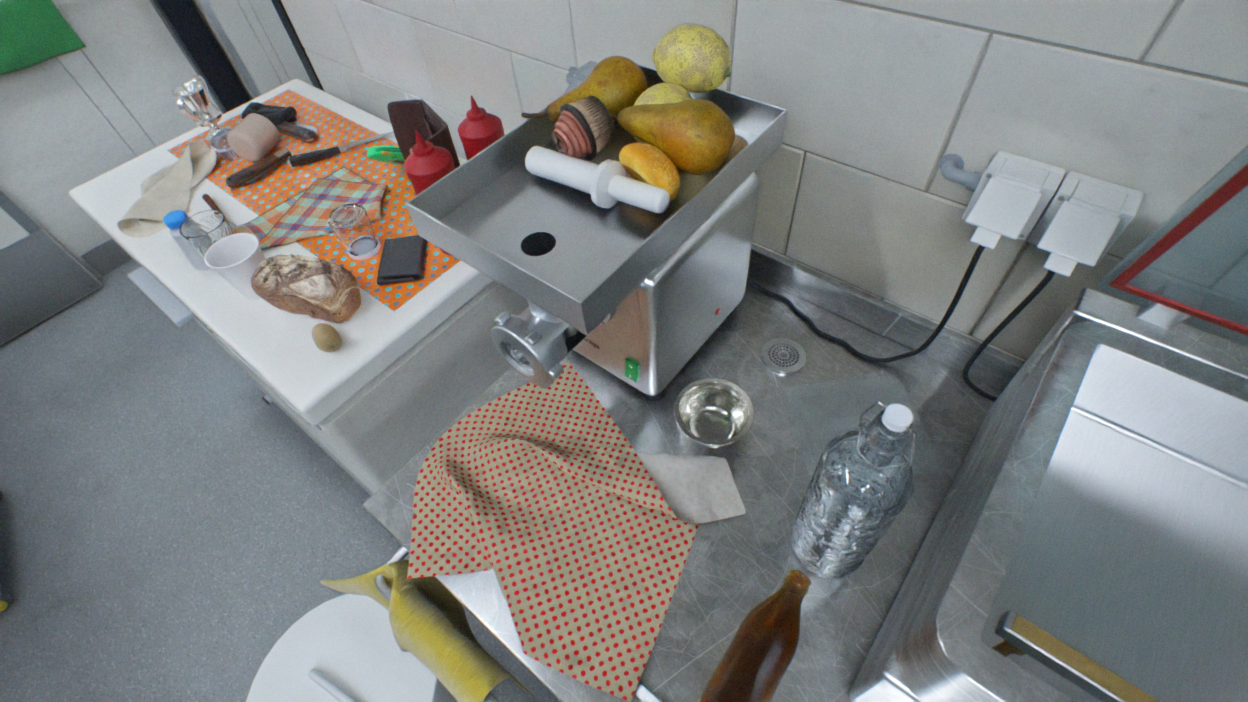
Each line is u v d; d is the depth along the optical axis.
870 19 0.666
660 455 0.812
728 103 0.720
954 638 0.430
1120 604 0.523
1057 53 0.577
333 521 1.712
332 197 1.251
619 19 0.888
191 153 1.387
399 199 1.232
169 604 1.596
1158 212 0.609
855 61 0.706
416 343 1.044
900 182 0.773
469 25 1.121
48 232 2.280
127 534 1.735
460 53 1.196
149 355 2.179
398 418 1.095
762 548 0.737
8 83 2.015
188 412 2.000
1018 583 0.540
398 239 1.124
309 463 1.839
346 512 1.726
